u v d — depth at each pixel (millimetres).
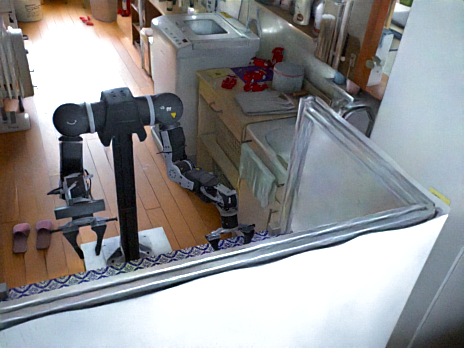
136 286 766
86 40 5099
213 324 898
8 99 3868
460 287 1407
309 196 1575
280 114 2339
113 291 754
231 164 2732
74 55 4734
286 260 851
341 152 1360
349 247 916
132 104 1396
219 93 2478
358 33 1846
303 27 2238
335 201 1445
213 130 2991
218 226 2801
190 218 2839
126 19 5790
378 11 1721
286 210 1645
